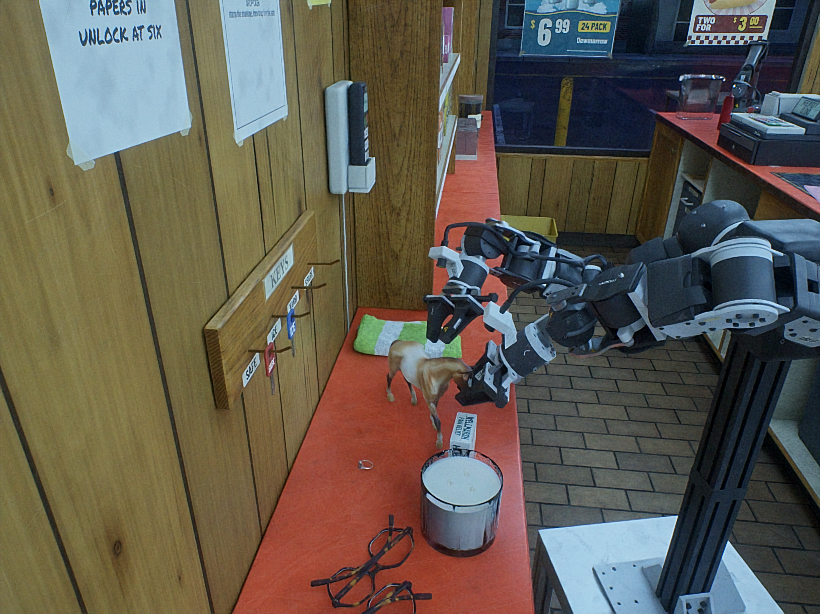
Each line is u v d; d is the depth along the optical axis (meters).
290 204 0.805
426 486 0.740
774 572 1.799
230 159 0.597
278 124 0.737
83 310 0.381
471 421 0.841
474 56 3.762
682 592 1.088
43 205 0.340
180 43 0.484
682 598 1.087
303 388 0.930
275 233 0.750
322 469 0.875
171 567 0.523
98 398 0.402
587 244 4.230
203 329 0.559
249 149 0.646
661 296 0.656
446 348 1.148
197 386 0.553
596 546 1.289
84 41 0.362
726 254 0.618
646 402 2.567
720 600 1.115
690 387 2.672
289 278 0.760
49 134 0.341
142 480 0.466
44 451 0.353
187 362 0.530
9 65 0.309
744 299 0.591
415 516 0.797
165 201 0.475
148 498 0.476
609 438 2.350
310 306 0.942
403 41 1.085
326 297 1.047
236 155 0.612
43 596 0.359
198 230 0.536
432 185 1.199
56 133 0.347
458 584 0.704
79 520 0.390
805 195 2.122
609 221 4.143
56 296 0.355
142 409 0.459
